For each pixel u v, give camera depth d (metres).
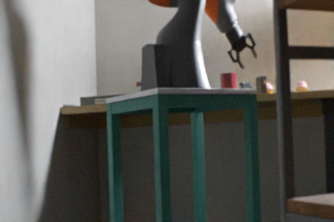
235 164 3.281
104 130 3.459
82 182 3.180
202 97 2.010
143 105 1.998
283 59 1.170
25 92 2.538
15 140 2.426
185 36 2.116
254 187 2.115
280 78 1.169
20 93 2.490
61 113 2.912
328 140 2.667
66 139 2.982
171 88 1.942
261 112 3.233
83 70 3.267
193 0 2.131
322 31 3.186
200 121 2.428
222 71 3.308
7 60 2.382
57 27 2.919
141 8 3.424
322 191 3.168
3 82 2.342
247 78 3.276
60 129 2.910
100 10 3.481
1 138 2.307
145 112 2.291
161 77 2.085
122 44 3.445
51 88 2.819
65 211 2.925
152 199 3.384
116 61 3.451
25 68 2.546
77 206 3.090
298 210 1.115
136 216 3.404
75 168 3.087
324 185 3.166
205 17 3.337
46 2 2.794
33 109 2.611
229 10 2.698
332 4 1.141
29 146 2.556
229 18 2.698
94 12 3.487
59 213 2.849
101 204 3.454
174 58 2.105
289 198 1.162
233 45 2.755
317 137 3.181
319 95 2.631
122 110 2.132
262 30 3.262
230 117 3.272
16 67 2.461
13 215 2.376
